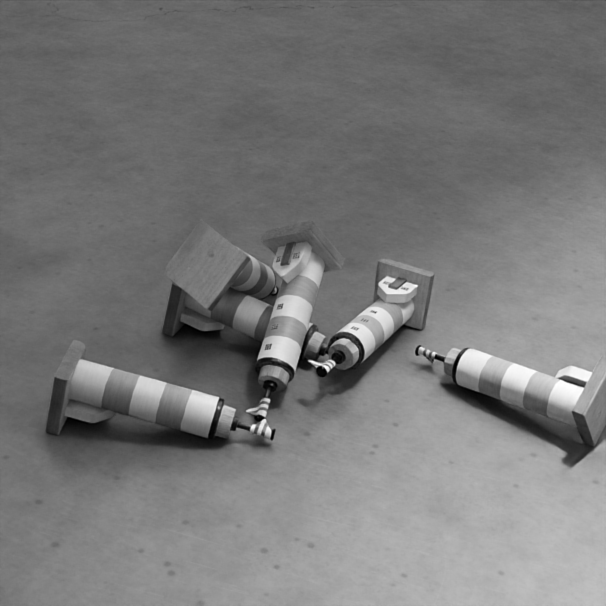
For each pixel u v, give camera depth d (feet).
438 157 4.854
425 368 3.505
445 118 5.230
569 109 5.442
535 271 4.075
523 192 4.624
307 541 2.826
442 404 3.354
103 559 2.723
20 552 2.722
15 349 3.428
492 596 2.715
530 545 2.874
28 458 3.012
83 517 2.839
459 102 5.412
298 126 5.024
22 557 2.709
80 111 4.984
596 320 3.821
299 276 3.403
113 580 2.668
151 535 2.803
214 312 3.486
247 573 2.719
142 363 3.416
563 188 4.685
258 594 2.665
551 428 3.294
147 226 4.143
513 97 5.521
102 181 4.424
